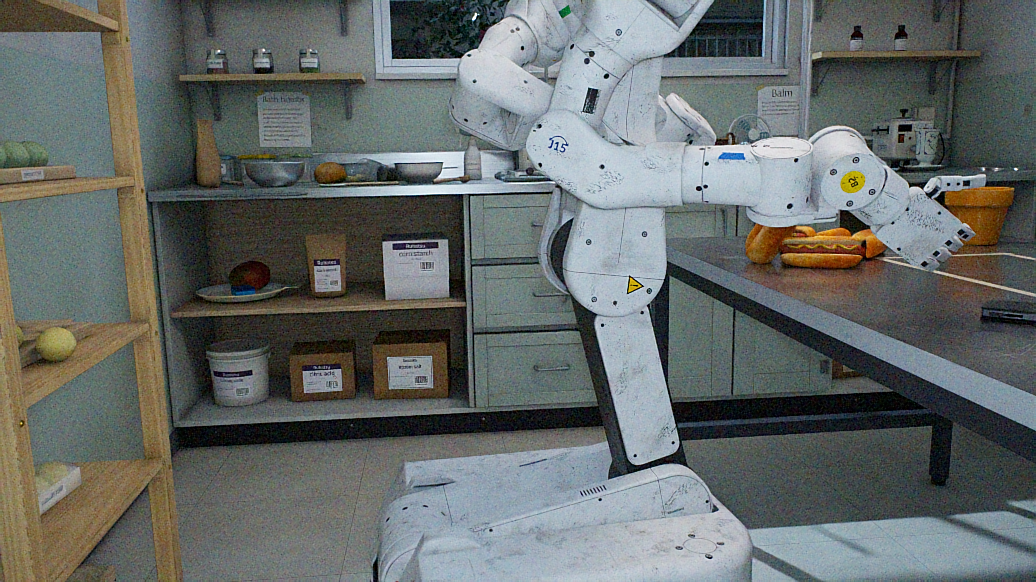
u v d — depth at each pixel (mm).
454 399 2880
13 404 923
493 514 1310
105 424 2164
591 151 1071
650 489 1324
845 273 1545
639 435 1349
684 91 3205
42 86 1881
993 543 2008
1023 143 2930
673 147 1072
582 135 1070
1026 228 2900
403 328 3241
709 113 3231
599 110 1099
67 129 2002
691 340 2805
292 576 1916
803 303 1280
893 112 3305
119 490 1281
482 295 2702
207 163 2654
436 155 3133
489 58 1332
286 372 3224
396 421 2820
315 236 2827
